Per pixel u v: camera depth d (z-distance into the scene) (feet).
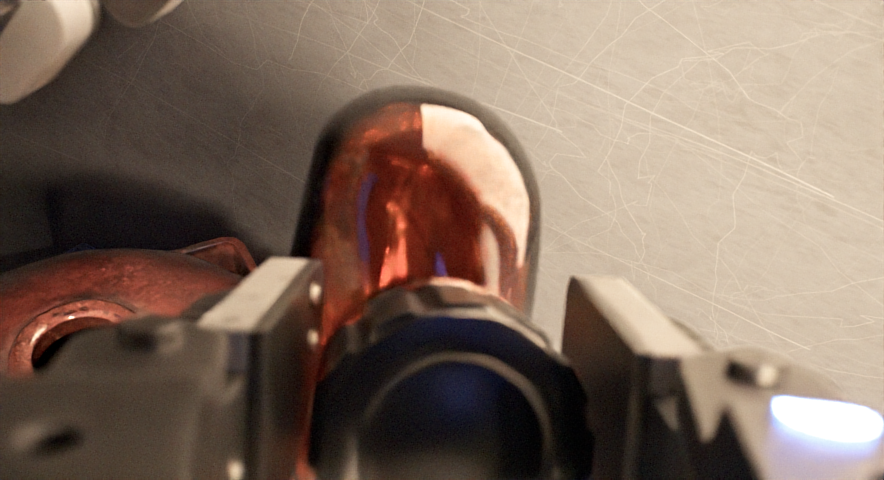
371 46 1.176
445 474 0.264
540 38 1.034
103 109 1.586
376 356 0.263
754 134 0.964
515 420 0.270
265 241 1.559
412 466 0.263
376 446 0.266
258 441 0.241
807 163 0.952
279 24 1.242
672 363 0.238
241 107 1.386
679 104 0.990
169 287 1.005
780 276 1.049
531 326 0.273
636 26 0.964
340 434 0.263
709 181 1.025
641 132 1.035
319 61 1.242
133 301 0.971
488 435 0.265
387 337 0.264
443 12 1.085
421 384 0.266
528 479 0.274
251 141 1.421
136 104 1.526
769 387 0.204
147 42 1.416
